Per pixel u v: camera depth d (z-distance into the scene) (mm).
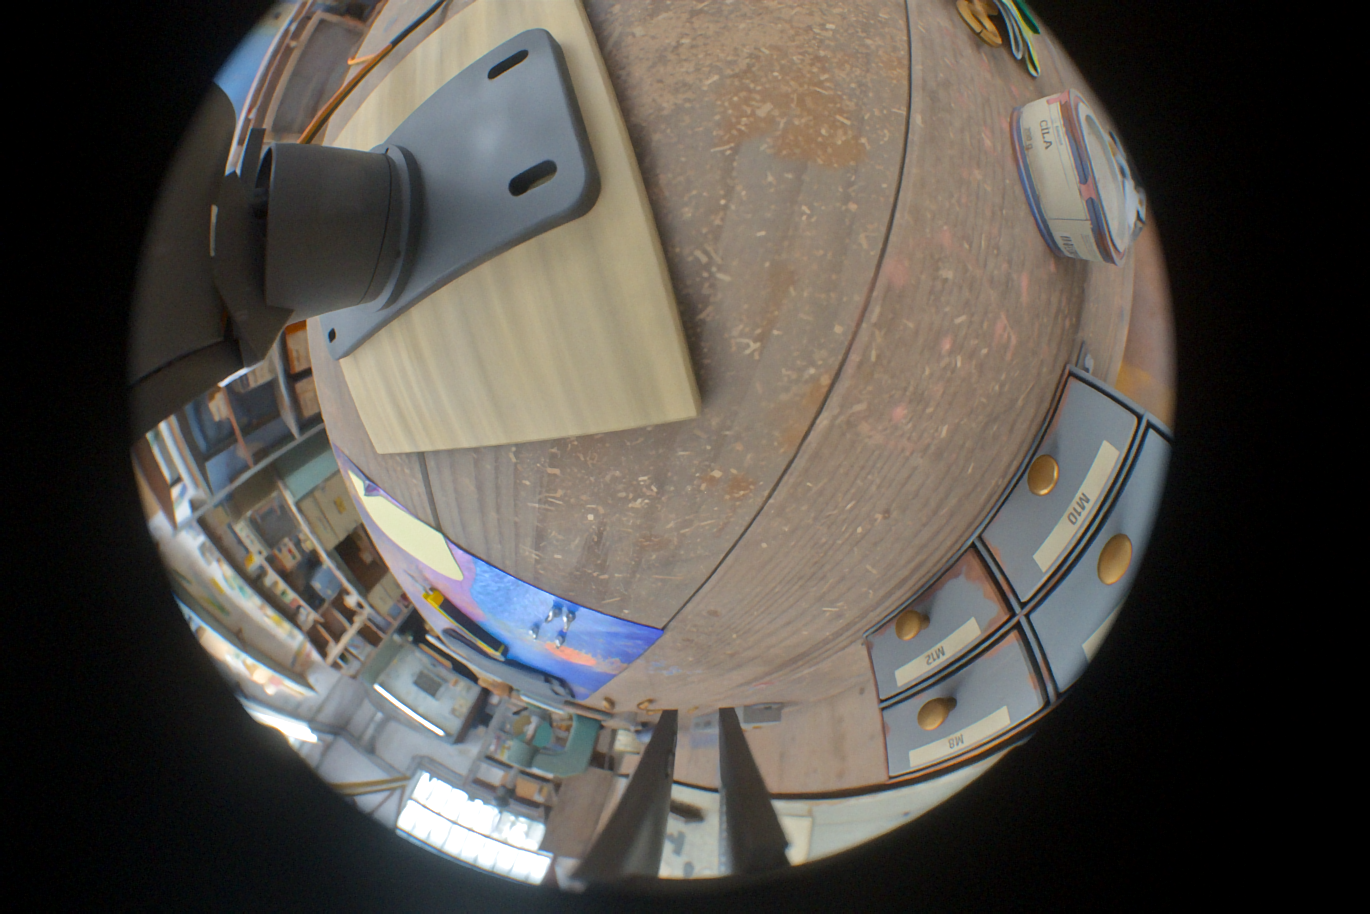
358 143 76
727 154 75
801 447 107
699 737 435
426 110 61
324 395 164
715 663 182
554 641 211
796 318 88
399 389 116
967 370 78
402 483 165
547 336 92
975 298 70
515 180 70
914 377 86
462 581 200
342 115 79
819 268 82
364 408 130
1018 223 51
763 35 55
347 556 1462
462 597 220
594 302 86
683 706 277
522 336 94
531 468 128
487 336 96
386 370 114
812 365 92
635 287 83
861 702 187
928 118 51
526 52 54
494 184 69
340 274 56
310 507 892
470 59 60
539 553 152
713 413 104
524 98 59
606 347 90
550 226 77
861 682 220
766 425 102
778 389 97
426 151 67
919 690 62
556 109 59
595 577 150
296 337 913
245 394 676
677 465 113
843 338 87
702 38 60
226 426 495
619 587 150
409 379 112
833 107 62
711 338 95
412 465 152
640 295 83
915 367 84
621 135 69
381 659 1559
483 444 113
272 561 684
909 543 110
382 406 124
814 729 210
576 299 87
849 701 207
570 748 298
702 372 100
